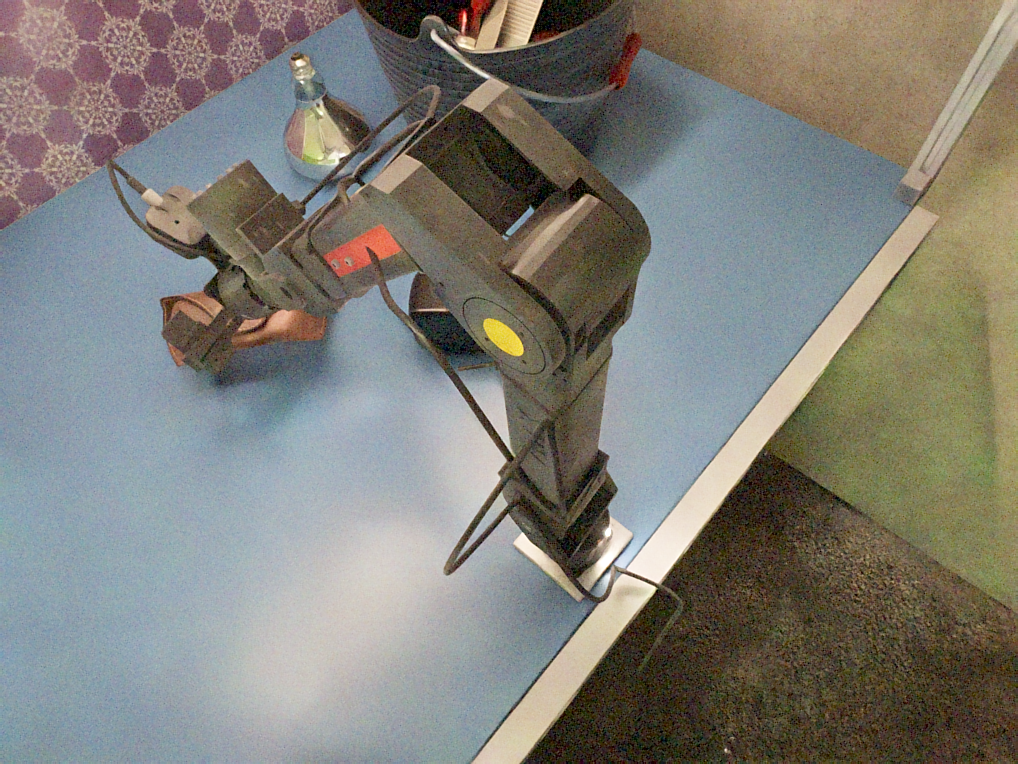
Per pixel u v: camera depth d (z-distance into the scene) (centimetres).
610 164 91.3
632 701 141.4
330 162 87.5
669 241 84.0
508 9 91.6
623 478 68.7
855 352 125.8
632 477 68.7
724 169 89.8
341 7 110.6
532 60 70.3
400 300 81.4
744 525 159.0
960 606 147.8
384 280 38.1
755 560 154.8
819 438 150.5
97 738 58.9
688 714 139.7
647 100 97.5
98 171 95.3
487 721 58.1
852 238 82.9
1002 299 99.2
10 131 84.9
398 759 57.0
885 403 129.6
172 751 58.1
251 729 58.6
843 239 82.9
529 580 64.0
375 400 74.6
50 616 64.3
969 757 133.6
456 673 60.2
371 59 105.3
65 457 72.8
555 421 40.1
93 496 70.3
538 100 75.7
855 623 147.0
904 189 84.1
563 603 62.8
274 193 55.0
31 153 88.0
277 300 53.9
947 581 150.5
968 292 102.1
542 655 60.6
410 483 69.4
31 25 80.4
